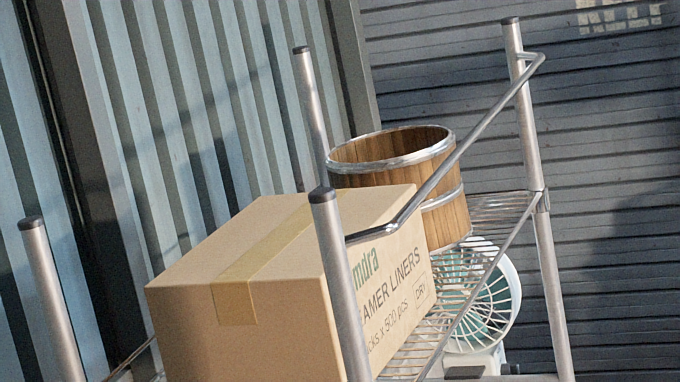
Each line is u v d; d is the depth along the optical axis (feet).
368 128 8.833
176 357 4.845
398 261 5.128
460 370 7.170
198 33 7.076
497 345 7.272
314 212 4.186
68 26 5.624
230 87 7.441
